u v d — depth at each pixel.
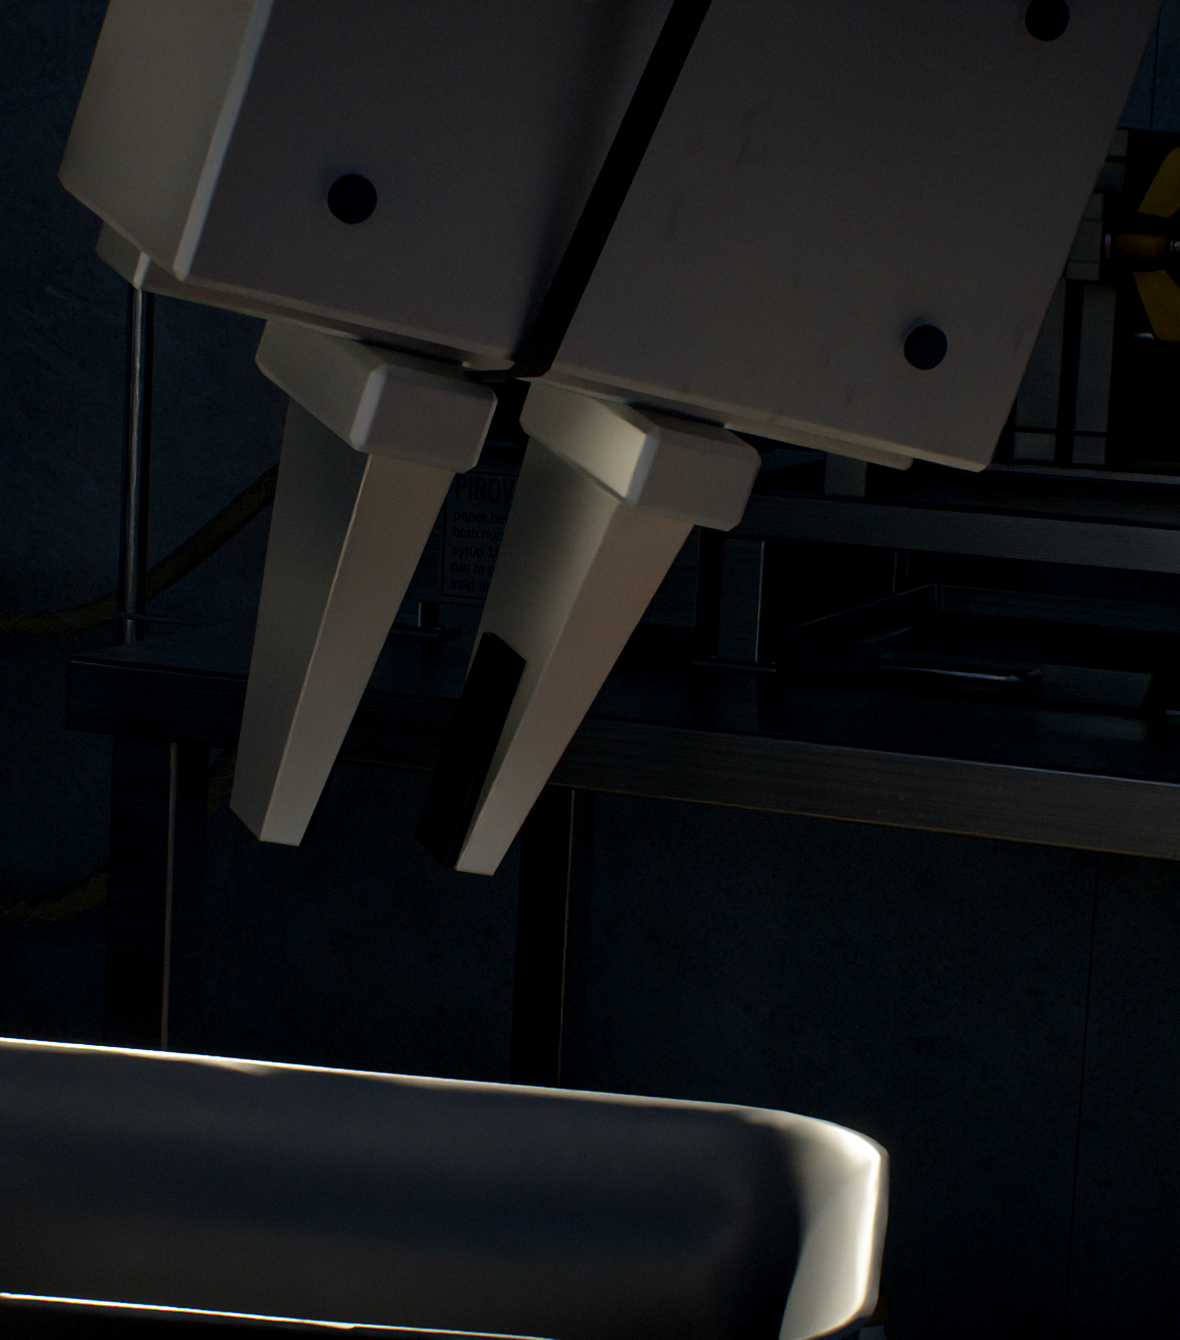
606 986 2.559
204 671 1.870
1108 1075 2.427
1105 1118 2.431
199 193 0.438
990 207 0.488
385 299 0.453
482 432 0.472
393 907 2.616
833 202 0.477
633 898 2.543
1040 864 2.428
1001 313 0.495
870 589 2.188
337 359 0.472
